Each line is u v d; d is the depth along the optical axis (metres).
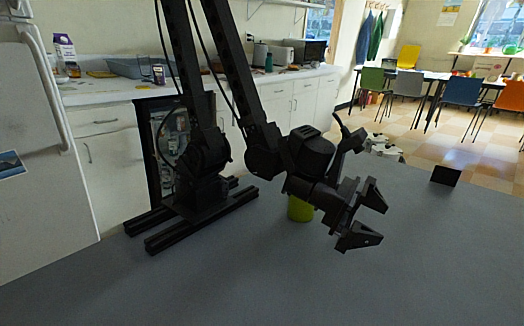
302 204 0.714
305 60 3.123
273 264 0.605
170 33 0.572
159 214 0.688
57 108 1.142
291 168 0.461
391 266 0.628
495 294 0.589
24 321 0.482
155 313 0.496
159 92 1.681
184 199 0.701
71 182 1.323
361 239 0.414
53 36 1.703
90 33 1.901
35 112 1.149
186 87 0.612
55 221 1.332
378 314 0.522
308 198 0.497
